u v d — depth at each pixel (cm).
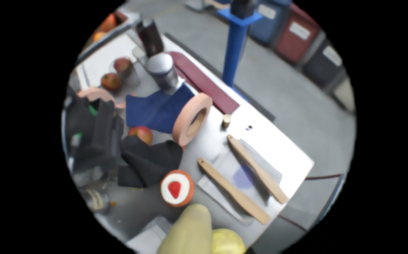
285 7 114.2
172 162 32.4
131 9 231.0
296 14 111.6
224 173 31.2
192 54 170.2
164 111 37.9
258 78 156.3
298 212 63.4
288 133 130.3
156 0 241.5
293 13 113.4
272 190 25.8
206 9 218.6
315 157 120.8
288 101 144.7
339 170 114.7
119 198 29.5
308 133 130.3
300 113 139.1
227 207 28.2
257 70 161.2
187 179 26.8
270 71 161.1
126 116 36.5
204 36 185.9
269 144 35.0
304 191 109.1
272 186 26.2
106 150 14.0
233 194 26.3
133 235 26.3
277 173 30.6
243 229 27.5
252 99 144.4
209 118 37.8
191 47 176.3
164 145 31.3
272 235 64.1
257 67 163.2
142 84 42.3
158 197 30.0
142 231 24.3
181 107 38.2
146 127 32.7
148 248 21.4
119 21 79.8
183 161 33.3
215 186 29.9
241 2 52.9
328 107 142.8
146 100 38.9
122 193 30.0
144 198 29.8
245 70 160.9
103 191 29.6
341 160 118.6
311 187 110.2
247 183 29.3
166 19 206.0
